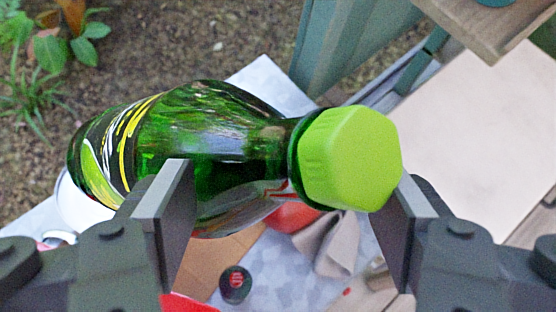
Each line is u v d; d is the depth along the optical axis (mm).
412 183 108
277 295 595
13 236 84
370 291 1470
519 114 1005
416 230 94
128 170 152
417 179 119
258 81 728
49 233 576
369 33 992
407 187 106
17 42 1679
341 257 593
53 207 608
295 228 572
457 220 86
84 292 62
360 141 97
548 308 79
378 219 120
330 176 94
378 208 102
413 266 95
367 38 1012
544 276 79
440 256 78
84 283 64
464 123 979
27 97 1765
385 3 910
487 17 492
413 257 95
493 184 927
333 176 93
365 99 1774
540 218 1650
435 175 920
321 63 759
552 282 77
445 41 1479
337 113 100
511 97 1022
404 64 1865
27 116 1715
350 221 613
